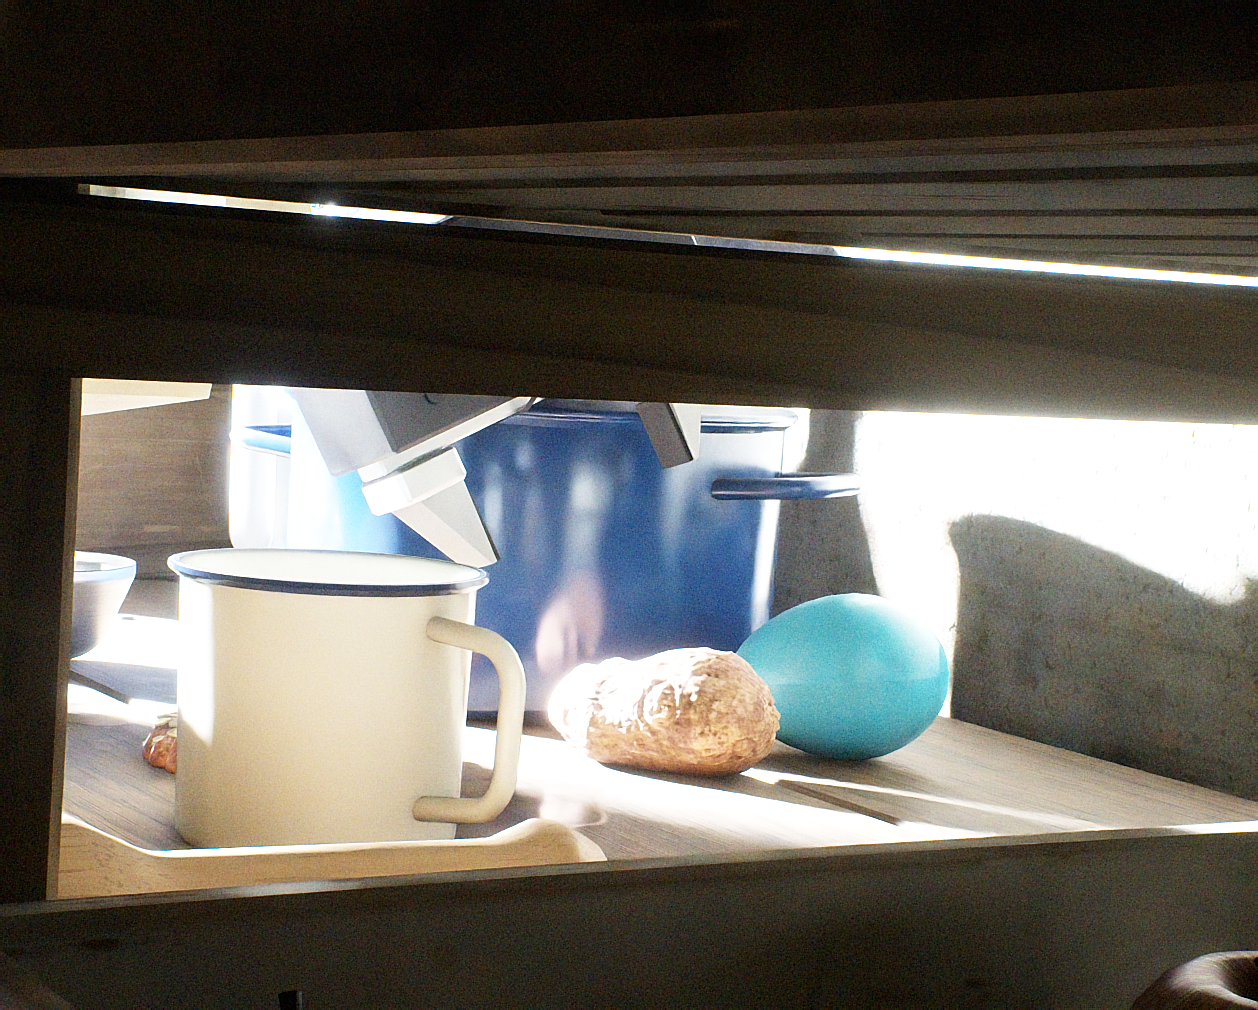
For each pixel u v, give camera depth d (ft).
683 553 3.226
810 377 1.570
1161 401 1.716
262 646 2.313
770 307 1.550
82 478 4.406
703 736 2.859
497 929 1.519
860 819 2.741
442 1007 1.505
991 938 1.712
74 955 1.388
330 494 3.273
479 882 1.516
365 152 0.764
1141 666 3.285
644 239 2.922
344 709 2.316
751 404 1.557
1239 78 0.453
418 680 2.348
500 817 2.614
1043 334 1.659
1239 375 1.748
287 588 2.293
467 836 2.529
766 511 3.362
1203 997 1.576
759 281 1.545
